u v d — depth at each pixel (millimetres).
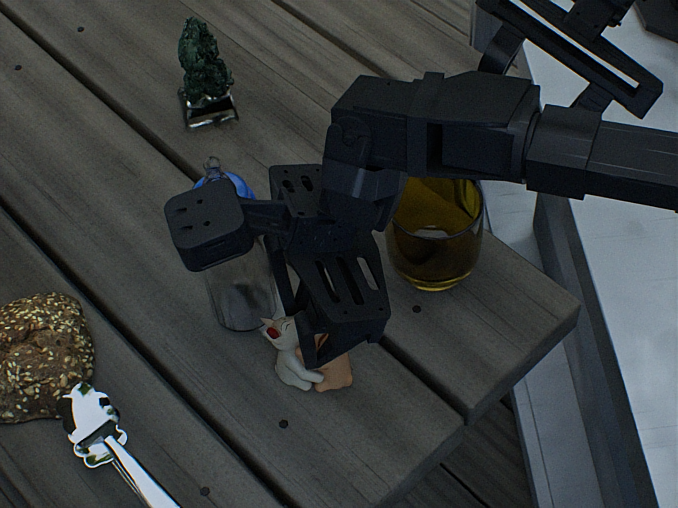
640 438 843
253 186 929
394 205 656
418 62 1435
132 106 998
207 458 769
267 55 1459
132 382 812
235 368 815
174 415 792
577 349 1404
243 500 748
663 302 921
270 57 1456
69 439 784
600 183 569
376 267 686
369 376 805
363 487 750
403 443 769
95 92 1038
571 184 575
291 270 871
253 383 807
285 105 988
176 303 856
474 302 842
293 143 958
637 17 1150
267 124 974
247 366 816
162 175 942
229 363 819
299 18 1524
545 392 1448
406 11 1501
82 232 906
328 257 682
